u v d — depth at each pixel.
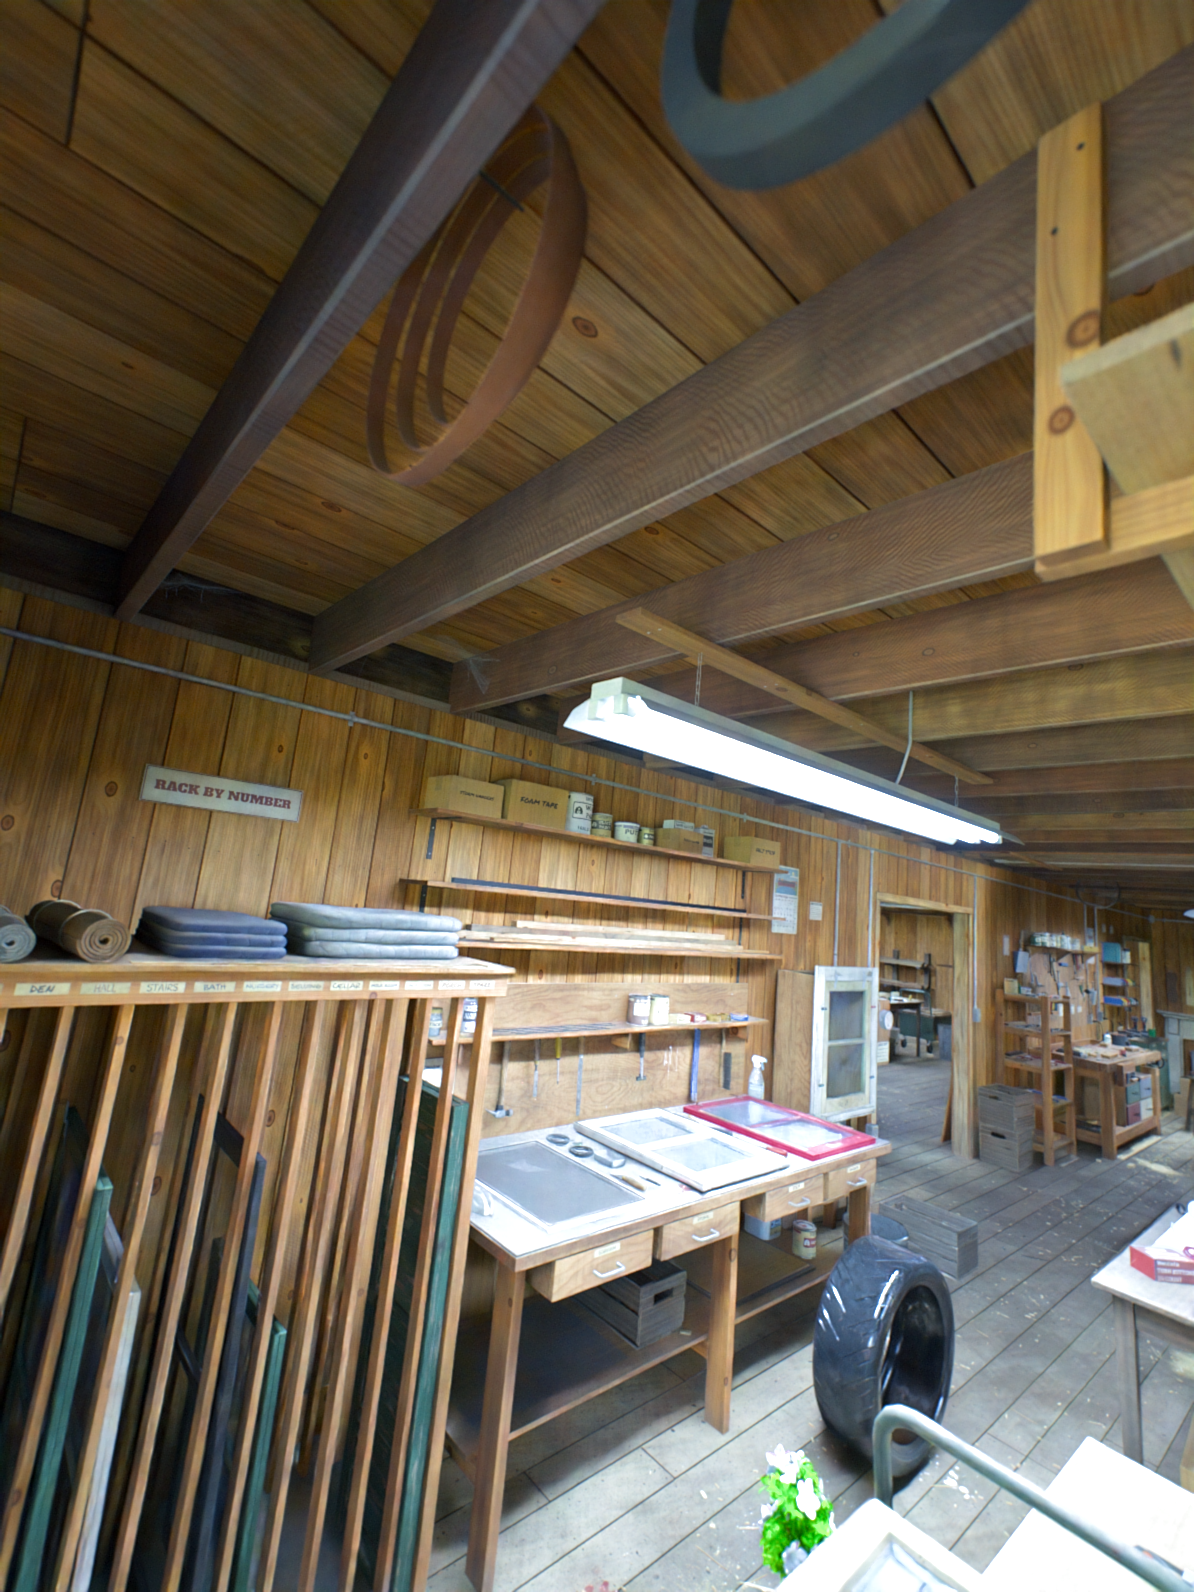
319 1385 2.273
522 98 0.685
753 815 4.465
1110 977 9.329
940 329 0.949
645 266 1.109
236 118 0.962
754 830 4.462
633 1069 3.504
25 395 1.585
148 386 1.509
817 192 0.977
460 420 0.705
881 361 1.009
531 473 1.668
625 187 0.994
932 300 0.967
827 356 1.083
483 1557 1.980
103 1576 1.893
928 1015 11.641
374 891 2.777
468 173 0.758
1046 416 0.791
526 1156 2.742
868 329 1.036
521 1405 2.274
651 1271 2.918
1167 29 0.786
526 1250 2.049
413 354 0.946
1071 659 1.860
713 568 2.030
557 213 0.650
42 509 2.099
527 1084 3.080
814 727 3.094
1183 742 2.635
